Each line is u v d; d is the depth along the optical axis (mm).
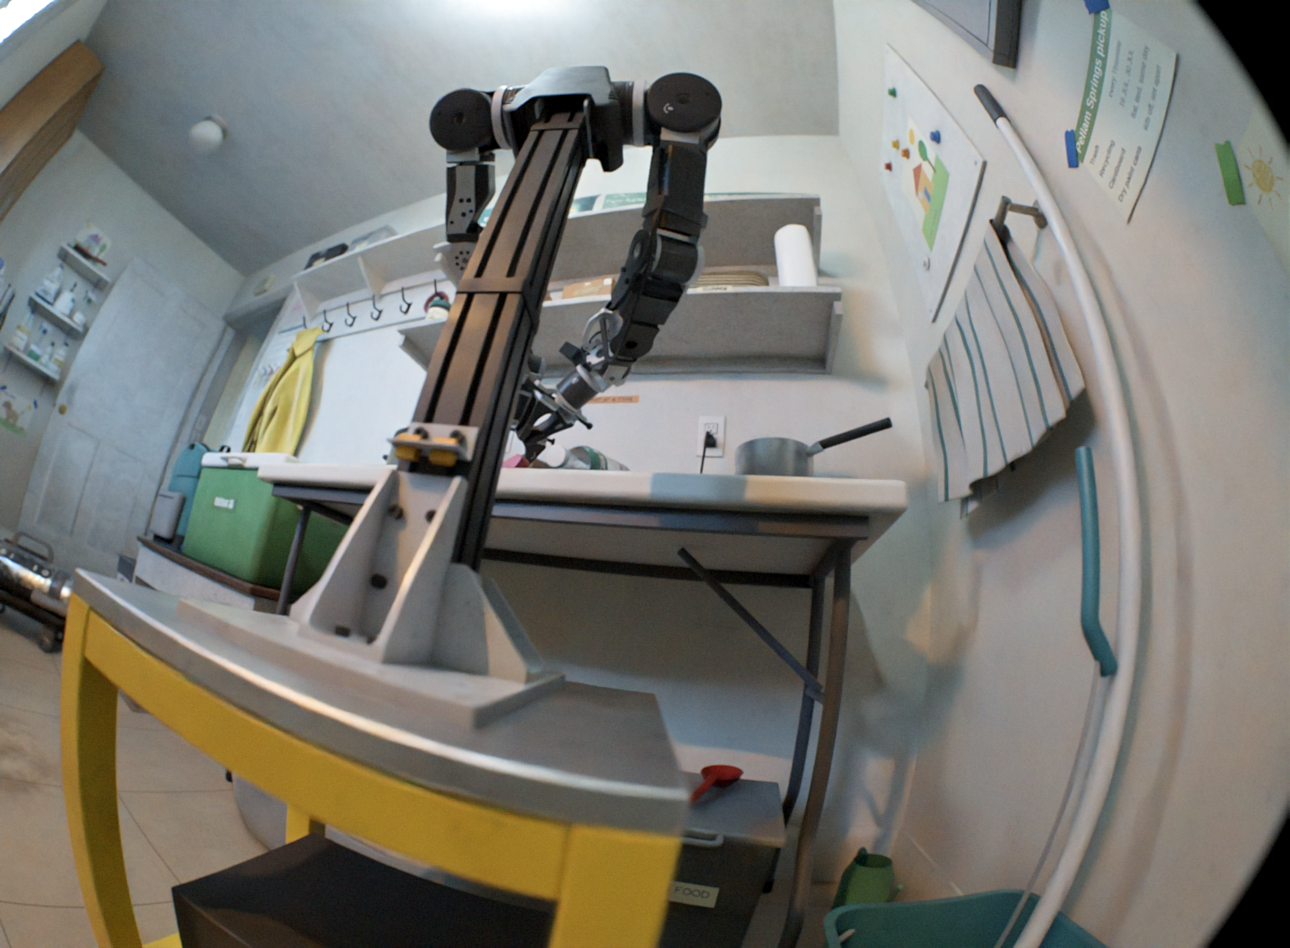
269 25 1042
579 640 1098
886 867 529
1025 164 308
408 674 212
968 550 693
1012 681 460
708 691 963
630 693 396
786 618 966
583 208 1419
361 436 1605
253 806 547
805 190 1390
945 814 532
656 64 1349
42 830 187
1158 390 209
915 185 784
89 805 126
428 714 173
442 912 267
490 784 128
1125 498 194
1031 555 468
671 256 538
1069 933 108
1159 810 103
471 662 280
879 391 1070
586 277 1502
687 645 1016
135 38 766
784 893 662
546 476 654
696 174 511
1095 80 143
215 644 170
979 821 417
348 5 1052
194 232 2301
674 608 1056
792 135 1527
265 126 1598
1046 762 317
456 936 237
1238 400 99
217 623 194
